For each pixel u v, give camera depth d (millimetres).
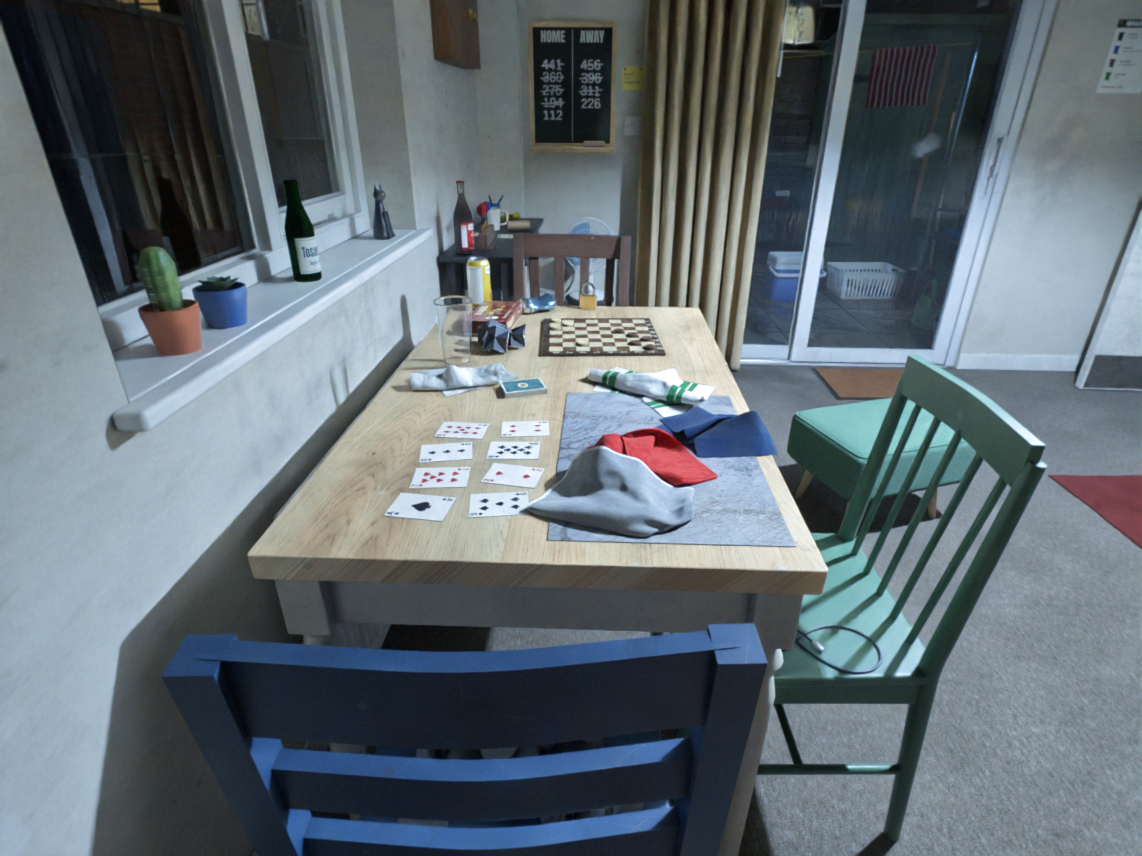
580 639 1724
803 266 3490
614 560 824
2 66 637
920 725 1093
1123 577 1973
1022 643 1721
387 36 1833
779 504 946
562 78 3047
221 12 1255
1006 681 1604
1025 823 1280
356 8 1805
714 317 3381
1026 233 3298
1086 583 1946
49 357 699
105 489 783
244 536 1096
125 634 822
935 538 1078
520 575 826
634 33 2965
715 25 2794
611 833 564
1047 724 1490
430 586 891
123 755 823
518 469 1033
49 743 710
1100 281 3392
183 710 435
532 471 1028
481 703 432
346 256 1667
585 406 1259
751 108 2929
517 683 426
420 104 2085
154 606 875
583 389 1341
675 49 2846
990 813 1298
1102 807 1311
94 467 765
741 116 2971
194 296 1070
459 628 1758
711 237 3218
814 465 2161
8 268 649
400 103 1909
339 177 1905
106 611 789
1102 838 1254
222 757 466
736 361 3513
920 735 1104
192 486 952
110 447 790
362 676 423
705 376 1414
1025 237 3307
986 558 942
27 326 672
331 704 438
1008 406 3149
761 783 1354
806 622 1151
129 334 1019
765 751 1422
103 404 777
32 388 679
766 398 3218
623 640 445
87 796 765
